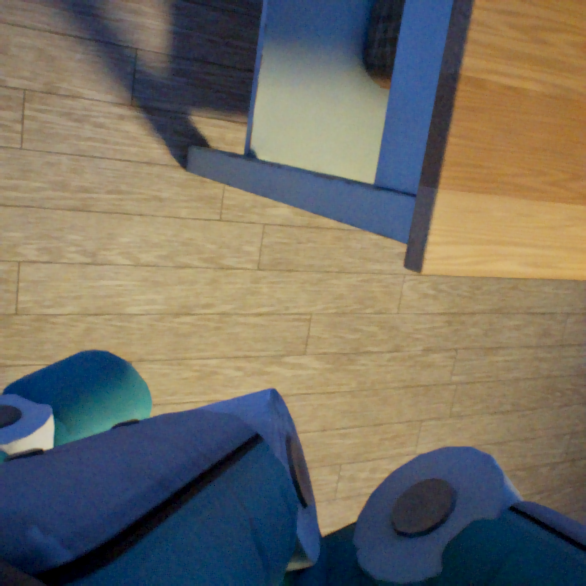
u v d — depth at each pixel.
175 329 1.463
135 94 1.292
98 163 1.293
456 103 0.667
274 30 1.155
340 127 1.267
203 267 1.455
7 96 1.189
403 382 1.824
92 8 1.216
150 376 1.464
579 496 2.371
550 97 0.724
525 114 0.714
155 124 1.325
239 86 1.385
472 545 0.060
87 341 1.377
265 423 0.061
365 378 1.757
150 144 1.331
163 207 1.377
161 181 1.361
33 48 1.188
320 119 1.243
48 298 1.316
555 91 0.725
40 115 1.223
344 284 1.644
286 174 1.013
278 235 1.521
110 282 1.366
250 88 1.398
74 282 1.332
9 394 0.115
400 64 0.803
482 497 0.065
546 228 0.775
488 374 1.977
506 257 0.757
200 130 1.371
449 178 0.688
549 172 0.753
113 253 1.354
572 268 0.815
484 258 0.741
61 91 1.228
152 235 1.382
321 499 1.796
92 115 1.265
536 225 0.766
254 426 0.061
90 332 1.374
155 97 1.311
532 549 0.056
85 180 1.290
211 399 1.553
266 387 1.616
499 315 1.933
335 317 1.658
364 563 0.067
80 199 1.295
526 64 0.696
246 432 0.057
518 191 0.739
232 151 1.416
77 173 1.280
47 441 0.107
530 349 2.036
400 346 1.785
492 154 0.707
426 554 0.063
